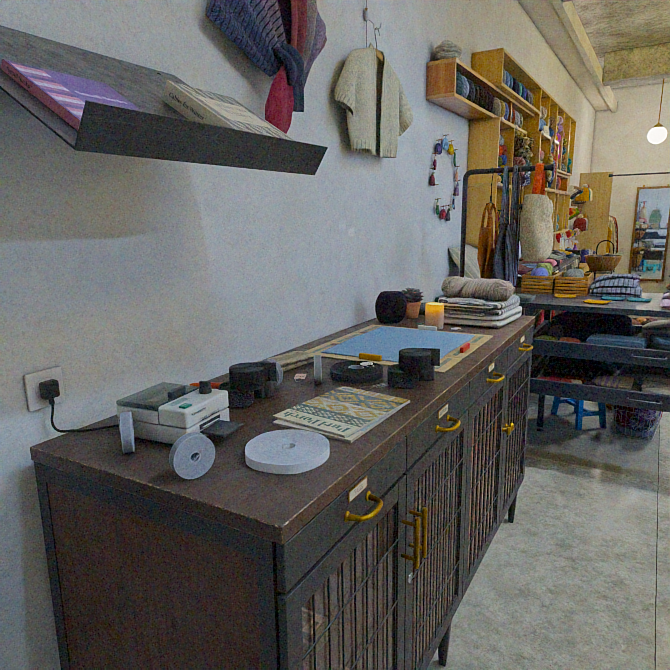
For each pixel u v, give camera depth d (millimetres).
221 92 1642
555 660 1905
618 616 2107
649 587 2266
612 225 8578
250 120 1264
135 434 1195
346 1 2197
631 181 9203
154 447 1159
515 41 4456
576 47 5666
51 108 860
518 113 4238
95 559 1147
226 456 1109
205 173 1616
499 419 2154
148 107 1119
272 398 1457
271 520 873
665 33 6312
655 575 2339
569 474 3231
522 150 3961
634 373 3291
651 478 3175
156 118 862
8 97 1125
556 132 5383
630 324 3250
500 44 4101
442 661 1882
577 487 3079
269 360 1523
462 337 2099
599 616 2107
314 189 2125
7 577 1219
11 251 1157
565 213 6412
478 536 2011
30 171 1176
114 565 1116
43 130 1192
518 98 3939
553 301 3150
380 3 2442
